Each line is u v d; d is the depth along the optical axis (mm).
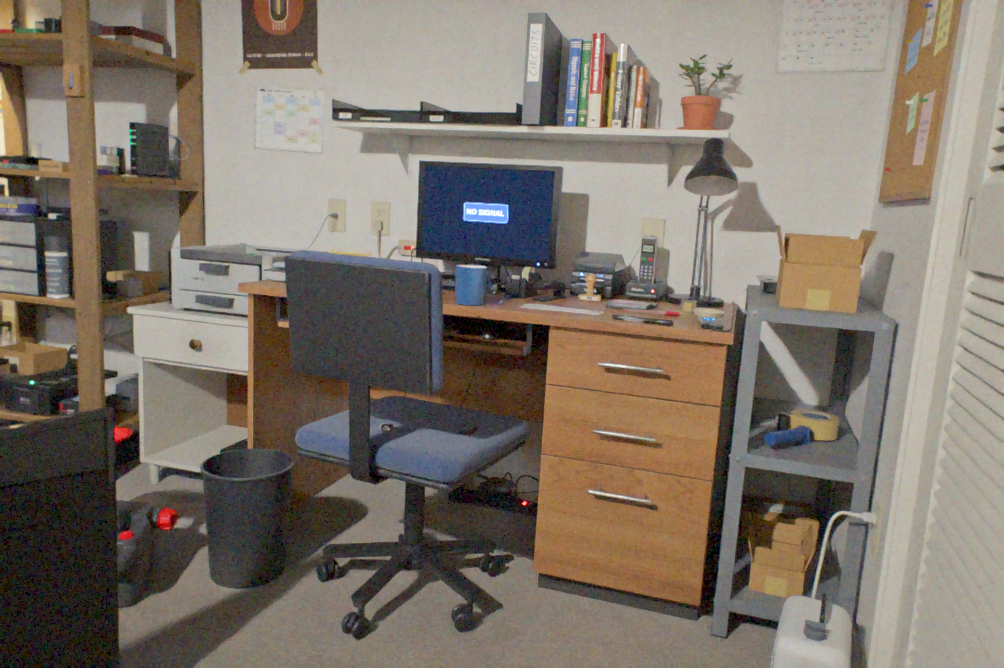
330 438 1732
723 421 2343
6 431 1178
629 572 1864
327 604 1859
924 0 1705
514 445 1864
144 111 2826
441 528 2321
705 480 1777
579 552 1897
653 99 2269
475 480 2623
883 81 2081
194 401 2716
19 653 1248
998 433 1059
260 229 2750
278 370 2234
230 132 2728
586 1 2287
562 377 1844
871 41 2076
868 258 2108
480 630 1784
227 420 2899
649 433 1793
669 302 2181
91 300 2386
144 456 2513
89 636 1345
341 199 2628
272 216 2727
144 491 2478
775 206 2208
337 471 2645
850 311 1681
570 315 1813
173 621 1756
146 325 2409
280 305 2097
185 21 2672
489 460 1740
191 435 2720
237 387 2863
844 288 1678
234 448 2478
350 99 2568
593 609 1907
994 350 1132
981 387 1168
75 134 2311
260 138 2694
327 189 2644
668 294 2338
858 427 1968
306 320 1631
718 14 2182
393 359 1552
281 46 2615
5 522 1199
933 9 1594
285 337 2250
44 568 1261
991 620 1026
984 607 1058
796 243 1684
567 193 2388
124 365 3030
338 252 2341
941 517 1293
